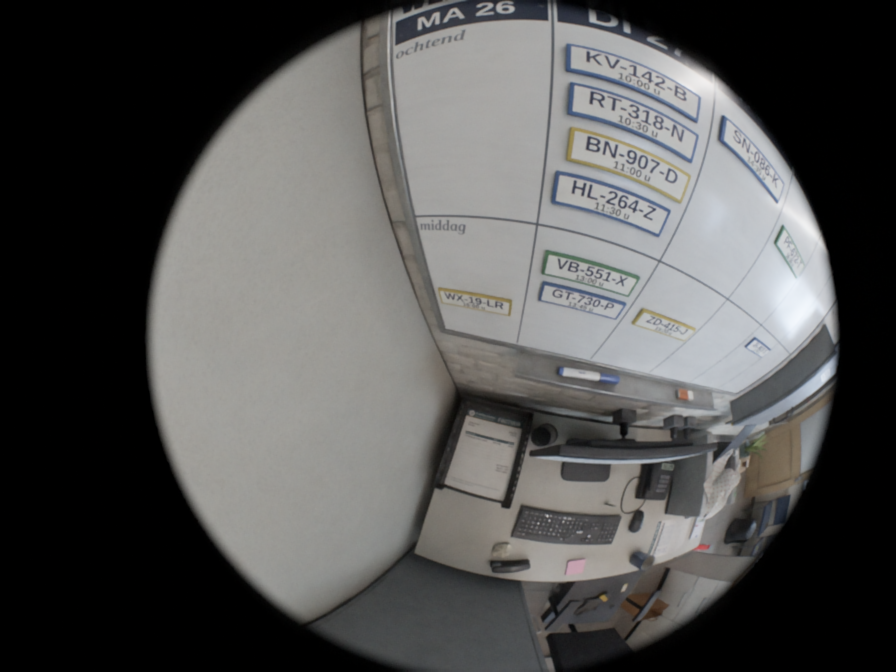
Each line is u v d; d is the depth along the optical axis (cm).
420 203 19.6
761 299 10.1
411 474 49.1
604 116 7.2
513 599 26.1
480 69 5.6
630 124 6.8
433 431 63.7
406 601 16.2
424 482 61.3
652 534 37.9
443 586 29.2
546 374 37.5
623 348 31.4
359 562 18.5
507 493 53.9
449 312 36.8
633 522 43.3
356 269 21.0
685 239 13.1
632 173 10.6
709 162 5.0
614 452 30.5
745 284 11.1
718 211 8.2
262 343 10.0
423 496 61.8
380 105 8.9
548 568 38.2
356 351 24.5
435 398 60.5
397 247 27.8
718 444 40.6
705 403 30.5
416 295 39.3
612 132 8.4
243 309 7.5
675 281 17.7
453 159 14.5
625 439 44.3
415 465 51.6
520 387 63.6
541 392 62.6
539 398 67.7
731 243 9.5
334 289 18.4
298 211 10.1
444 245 24.5
